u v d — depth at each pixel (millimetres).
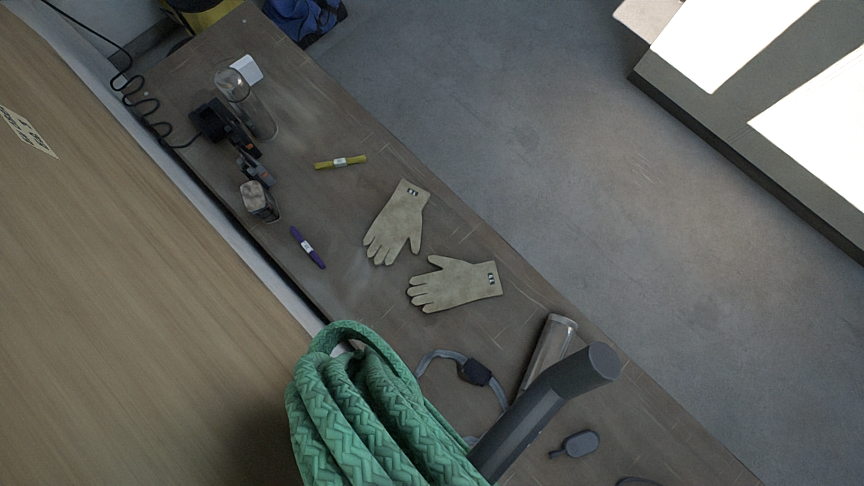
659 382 1690
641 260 1816
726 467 940
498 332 1011
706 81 1726
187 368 275
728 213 1873
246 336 423
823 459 1623
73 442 160
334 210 1085
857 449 1633
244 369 352
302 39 2038
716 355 1718
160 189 625
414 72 2043
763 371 1703
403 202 1074
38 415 157
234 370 334
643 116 1992
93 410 181
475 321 1017
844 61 1335
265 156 1122
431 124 1973
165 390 236
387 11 2131
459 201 1094
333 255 1055
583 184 1902
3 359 163
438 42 2087
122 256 329
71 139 457
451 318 1018
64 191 335
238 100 938
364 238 1049
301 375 167
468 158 1930
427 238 1068
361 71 2042
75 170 392
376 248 1043
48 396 167
